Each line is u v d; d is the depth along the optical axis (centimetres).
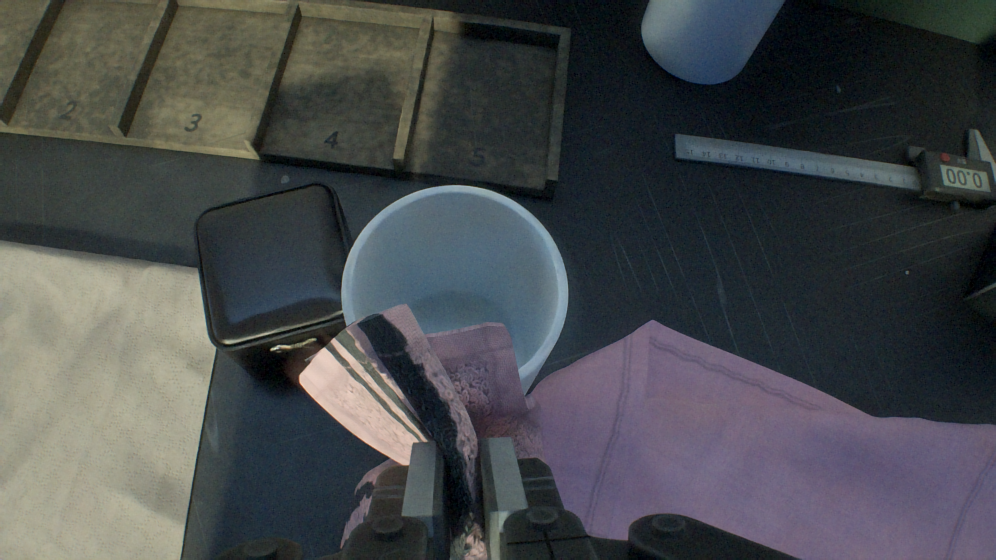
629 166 36.9
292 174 35.2
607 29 40.1
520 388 20.5
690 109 38.6
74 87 35.2
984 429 31.7
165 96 35.3
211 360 31.3
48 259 31.6
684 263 35.2
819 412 32.0
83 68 35.6
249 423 30.7
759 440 31.0
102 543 27.8
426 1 39.8
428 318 32.5
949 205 38.1
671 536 9.3
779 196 37.1
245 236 27.7
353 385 16.9
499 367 20.2
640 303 34.3
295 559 9.1
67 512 28.1
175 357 31.0
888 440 31.4
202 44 36.7
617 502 30.3
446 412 13.0
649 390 32.7
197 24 37.1
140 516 28.4
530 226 23.2
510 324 32.6
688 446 30.4
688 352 33.5
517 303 30.0
